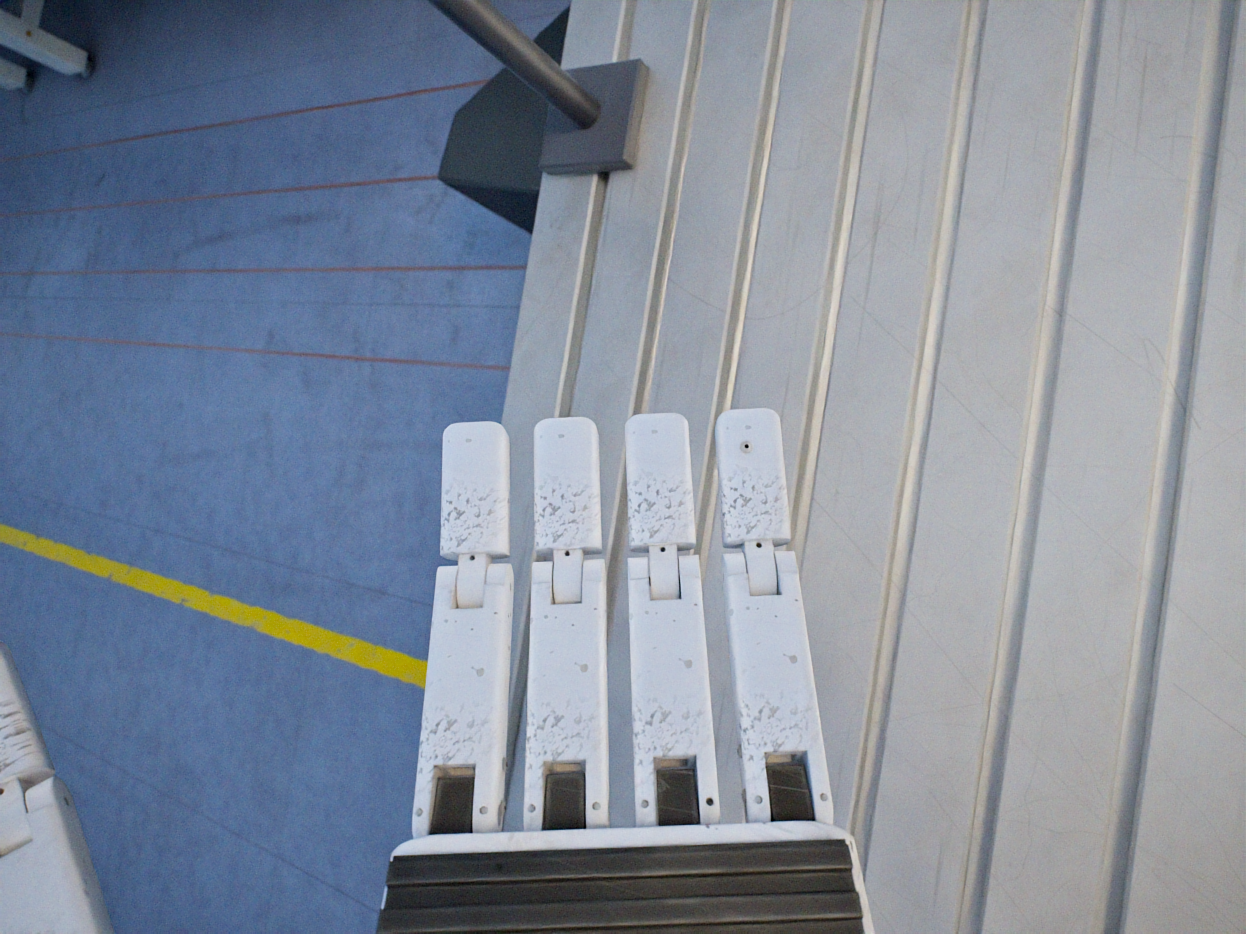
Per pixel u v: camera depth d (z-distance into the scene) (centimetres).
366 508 164.1
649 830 13.5
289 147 190.3
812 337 40.1
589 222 47.7
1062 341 34.6
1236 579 30.8
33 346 239.5
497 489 17.6
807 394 40.0
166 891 181.0
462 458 17.7
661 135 45.8
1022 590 35.4
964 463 36.0
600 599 16.8
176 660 188.7
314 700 165.0
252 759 172.1
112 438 212.8
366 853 153.6
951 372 36.7
